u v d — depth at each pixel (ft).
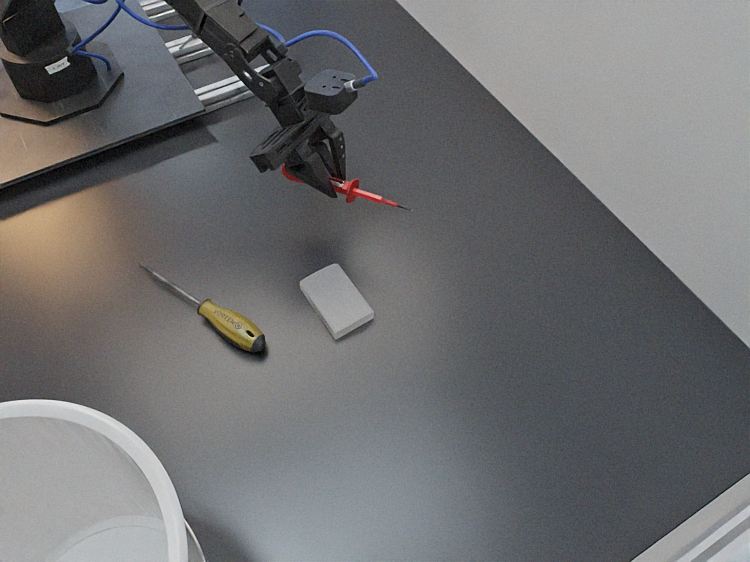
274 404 2.464
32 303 2.716
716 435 2.404
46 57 3.050
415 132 3.320
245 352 2.591
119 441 1.511
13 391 2.487
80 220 2.975
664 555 1.729
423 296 2.748
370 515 2.233
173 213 3.002
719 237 2.506
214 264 2.837
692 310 2.716
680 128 2.446
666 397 2.490
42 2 3.016
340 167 2.597
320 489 2.282
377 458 2.347
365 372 2.544
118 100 3.273
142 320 2.672
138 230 2.943
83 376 2.526
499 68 3.328
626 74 2.572
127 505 2.125
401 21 3.866
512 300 2.740
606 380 2.530
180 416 2.434
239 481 2.296
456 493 2.277
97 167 3.167
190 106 3.249
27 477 1.807
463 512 2.240
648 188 2.739
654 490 2.286
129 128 3.156
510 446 2.376
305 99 2.278
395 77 3.569
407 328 2.659
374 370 2.549
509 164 3.194
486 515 2.235
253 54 2.322
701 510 2.207
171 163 3.184
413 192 3.085
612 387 2.513
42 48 3.089
